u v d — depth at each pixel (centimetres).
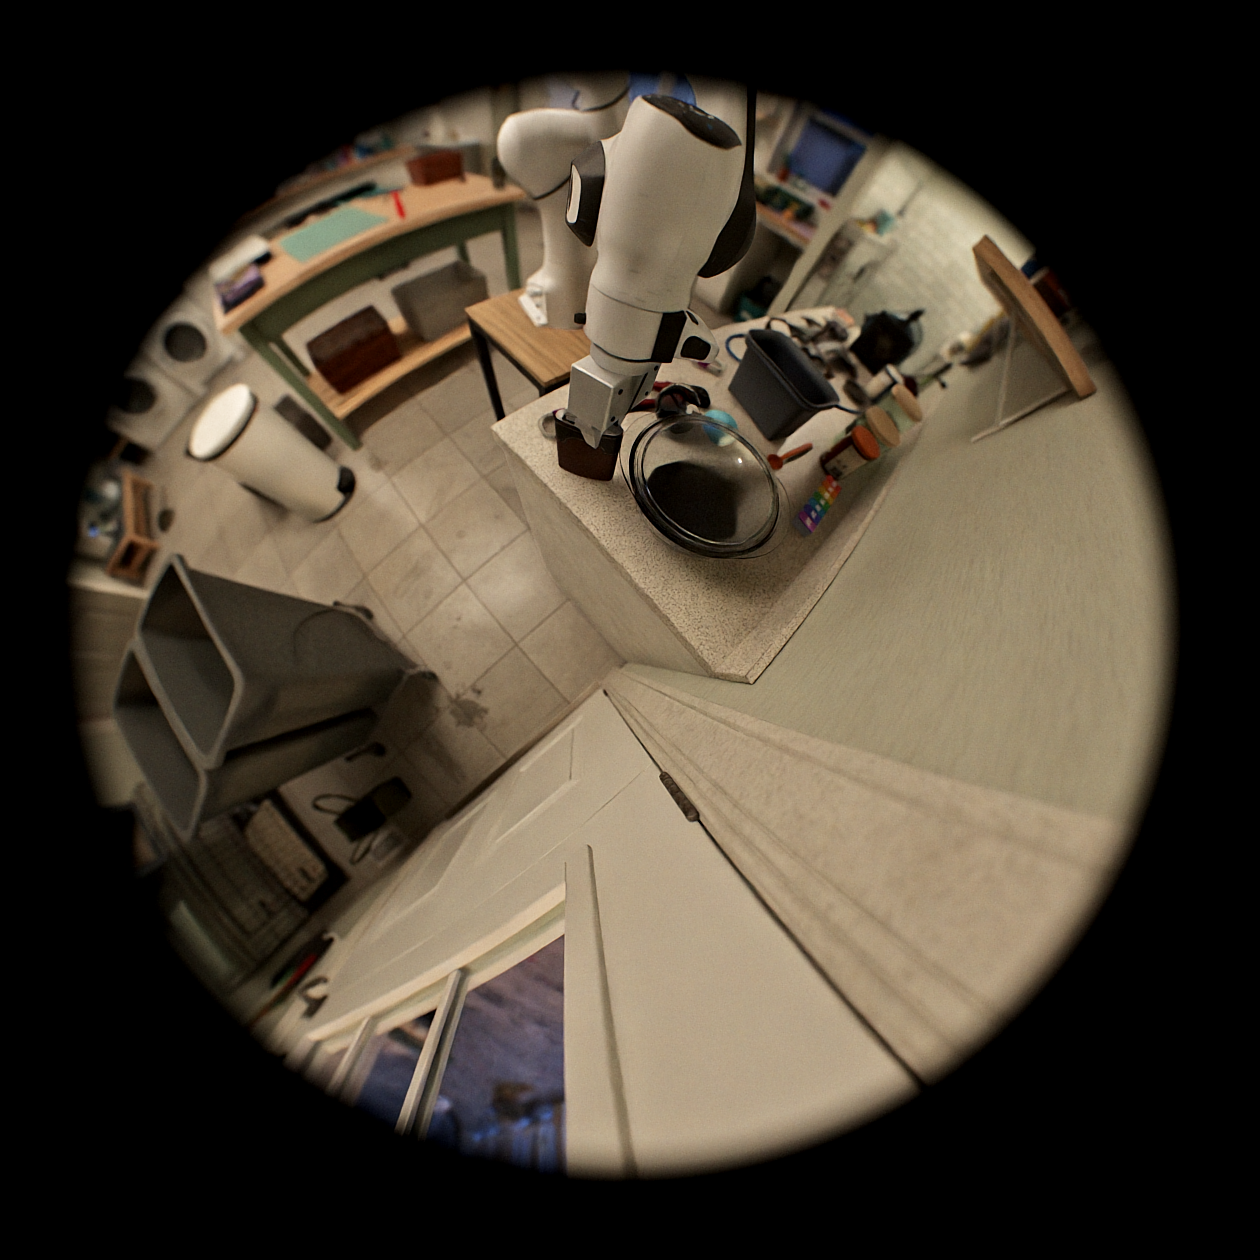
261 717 38.8
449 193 48.9
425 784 110.4
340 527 113.8
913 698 15.2
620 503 44.1
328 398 96.8
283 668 44.5
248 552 100.4
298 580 106.8
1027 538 12.7
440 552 122.7
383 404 122.9
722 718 30.7
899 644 19.8
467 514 126.5
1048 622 8.8
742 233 13.3
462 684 118.9
